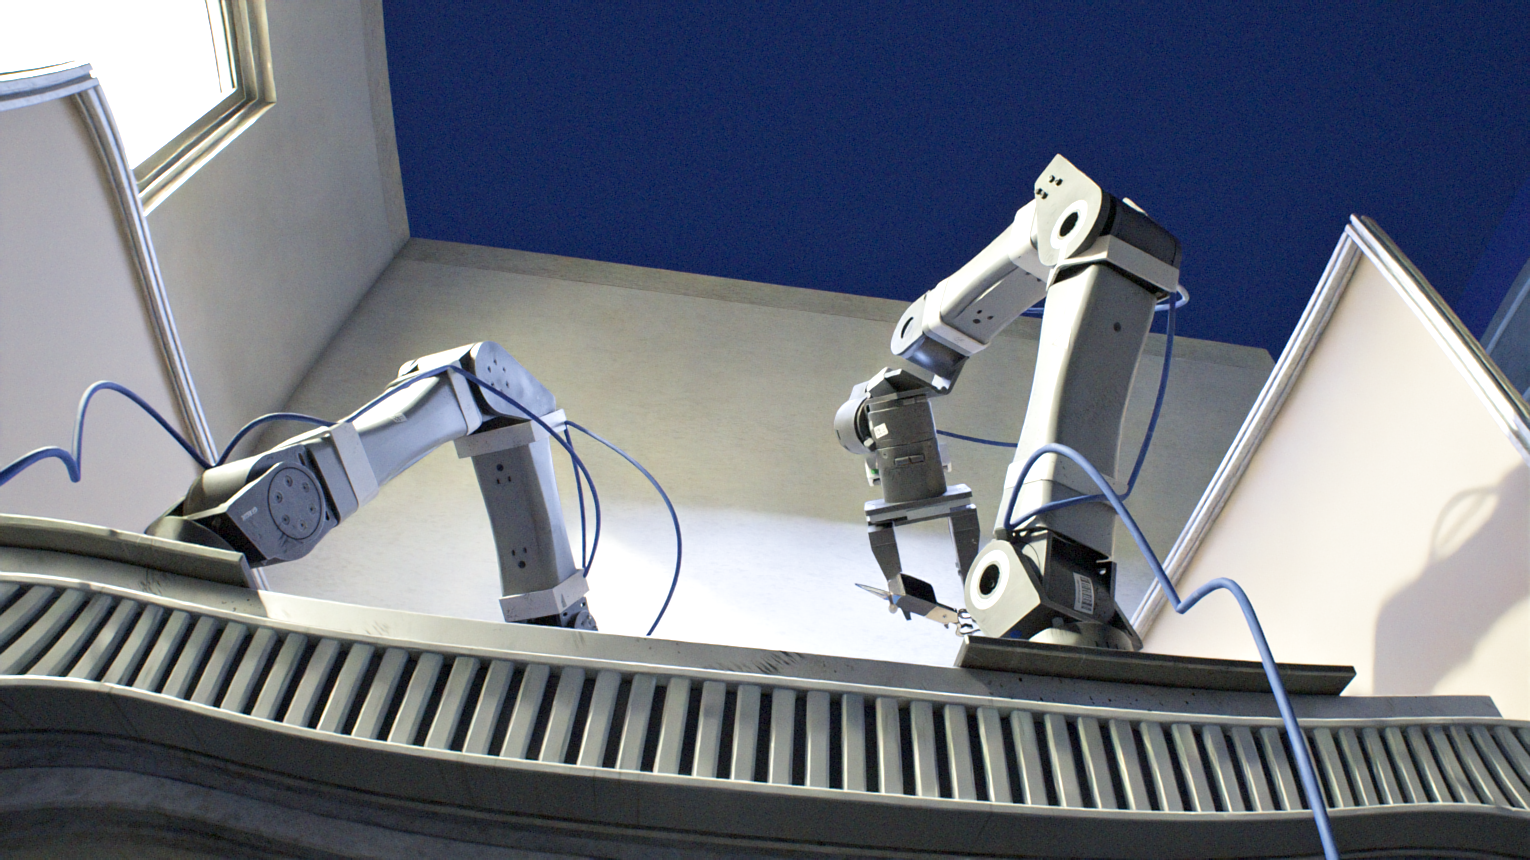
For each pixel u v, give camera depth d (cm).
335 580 152.0
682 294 237.9
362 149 205.0
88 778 27.9
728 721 29.9
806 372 218.2
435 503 169.0
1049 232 63.6
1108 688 37.7
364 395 189.8
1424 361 73.3
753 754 28.8
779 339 227.8
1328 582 84.7
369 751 27.0
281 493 48.9
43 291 75.2
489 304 222.2
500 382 74.6
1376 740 31.9
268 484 48.0
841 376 218.8
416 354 203.0
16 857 38.9
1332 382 87.8
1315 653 85.1
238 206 155.1
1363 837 30.4
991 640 37.0
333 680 29.0
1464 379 67.5
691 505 177.6
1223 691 38.3
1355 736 32.0
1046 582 50.1
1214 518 108.3
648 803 28.3
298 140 173.9
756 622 157.6
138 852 39.4
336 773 28.2
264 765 28.4
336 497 54.0
